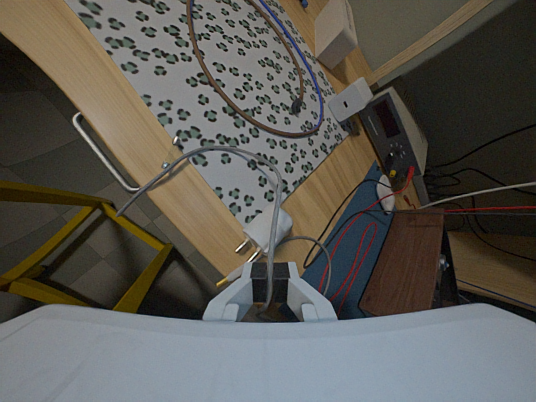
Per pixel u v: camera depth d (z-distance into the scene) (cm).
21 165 55.1
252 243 16.1
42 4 9.7
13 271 45.2
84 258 63.7
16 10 9.2
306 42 26.6
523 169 32.6
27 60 58.7
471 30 26.7
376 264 28.5
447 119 37.9
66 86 9.9
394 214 37.3
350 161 29.0
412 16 30.3
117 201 73.4
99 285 65.5
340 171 26.9
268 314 17.1
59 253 59.0
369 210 28.5
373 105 28.1
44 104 59.9
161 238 82.5
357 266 26.6
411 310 19.2
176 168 13.9
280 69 21.6
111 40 11.3
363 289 27.0
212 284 93.8
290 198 20.4
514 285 31.8
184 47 14.7
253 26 19.9
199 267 91.1
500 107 29.7
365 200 30.0
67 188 62.6
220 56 16.8
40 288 48.0
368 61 42.4
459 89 32.5
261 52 20.1
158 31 13.4
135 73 12.2
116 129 11.6
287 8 25.2
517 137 30.6
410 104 31.9
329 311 5.7
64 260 59.6
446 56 30.7
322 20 26.8
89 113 10.6
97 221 68.1
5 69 55.9
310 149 22.9
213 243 14.9
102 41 10.9
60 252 59.2
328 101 26.9
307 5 27.0
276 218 9.2
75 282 60.8
